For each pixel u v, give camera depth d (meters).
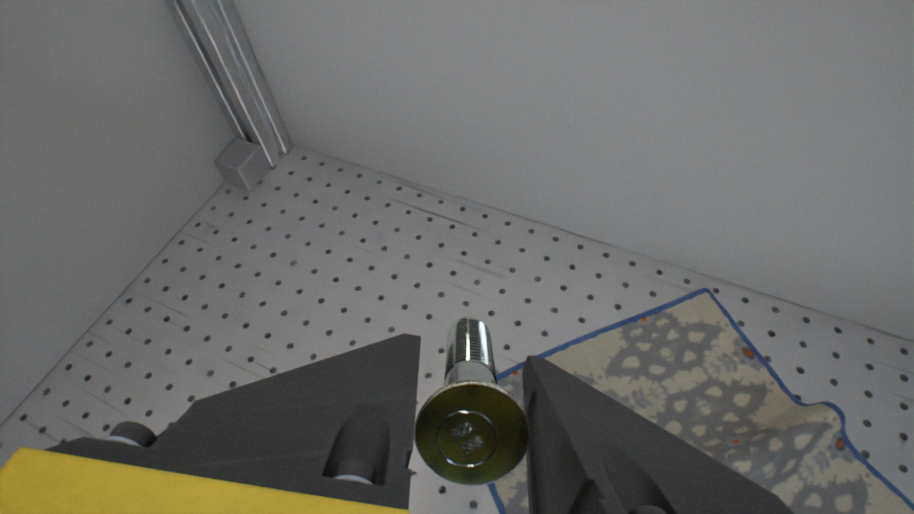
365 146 0.575
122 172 0.487
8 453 0.440
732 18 0.315
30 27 0.383
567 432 0.089
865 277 0.417
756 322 0.466
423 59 0.445
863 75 0.306
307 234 0.557
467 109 0.467
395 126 0.528
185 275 0.536
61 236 0.453
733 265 0.471
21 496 0.052
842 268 0.420
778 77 0.329
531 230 0.544
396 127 0.528
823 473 0.389
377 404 0.086
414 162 0.559
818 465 0.389
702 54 0.339
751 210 0.416
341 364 0.099
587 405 0.103
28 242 0.429
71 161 0.441
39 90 0.402
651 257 0.511
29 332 0.453
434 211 0.564
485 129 0.476
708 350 0.452
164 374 0.474
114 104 0.460
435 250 0.534
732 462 0.378
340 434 0.076
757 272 0.464
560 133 0.442
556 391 0.107
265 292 0.518
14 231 0.417
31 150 0.410
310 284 0.520
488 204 0.559
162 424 0.447
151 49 0.475
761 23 0.310
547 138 0.452
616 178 0.453
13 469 0.054
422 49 0.437
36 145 0.412
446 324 0.485
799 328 0.460
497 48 0.404
